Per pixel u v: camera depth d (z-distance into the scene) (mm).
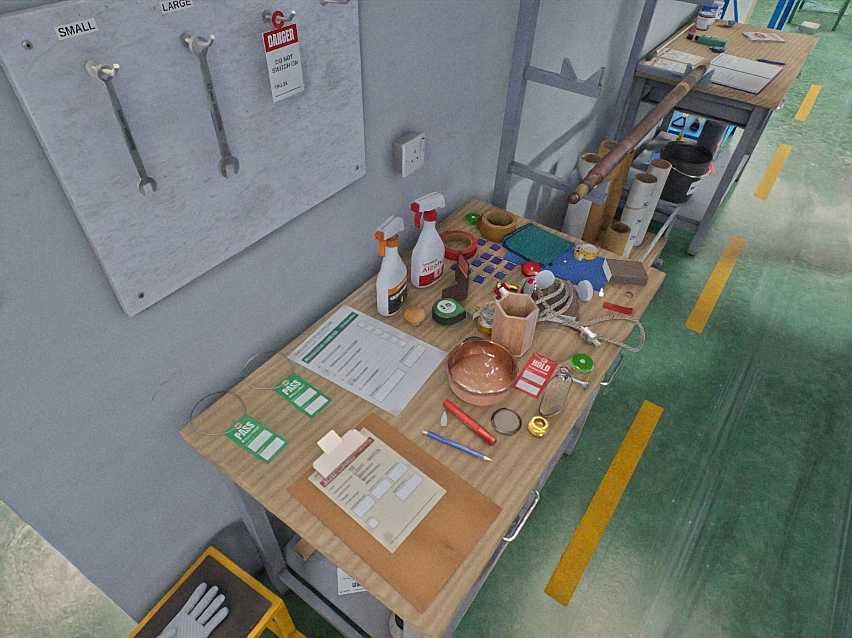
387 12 1082
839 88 4827
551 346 1242
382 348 1222
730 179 2628
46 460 885
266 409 1095
